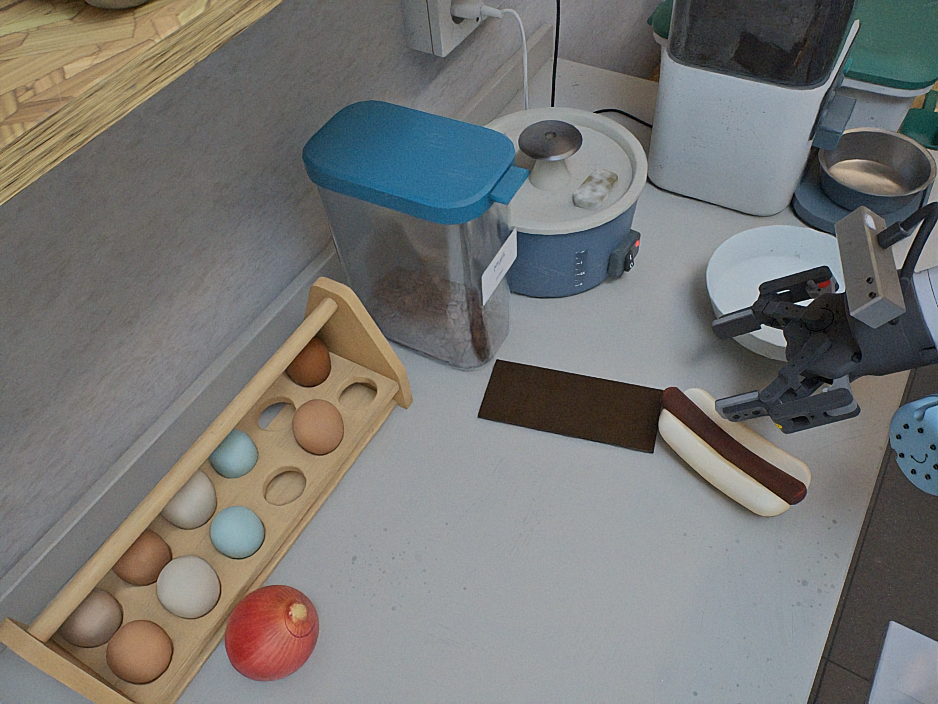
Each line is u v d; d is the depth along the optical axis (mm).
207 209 667
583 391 740
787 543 635
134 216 601
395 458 717
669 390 682
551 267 778
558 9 839
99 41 288
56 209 540
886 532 1534
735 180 852
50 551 632
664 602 613
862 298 500
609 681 578
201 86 611
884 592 1460
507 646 601
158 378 693
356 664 601
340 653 607
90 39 289
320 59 721
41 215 532
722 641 590
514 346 790
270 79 674
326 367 714
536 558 644
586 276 801
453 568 644
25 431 588
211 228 680
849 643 1407
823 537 636
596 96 1058
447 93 946
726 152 832
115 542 531
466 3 792
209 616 588
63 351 591
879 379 730
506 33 1020
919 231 498
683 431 661
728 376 746
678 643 592
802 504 656
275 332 790
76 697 602
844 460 679
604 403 729
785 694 563
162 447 705
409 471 707
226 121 648
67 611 507
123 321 632
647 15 1493
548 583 630
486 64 1004
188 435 731
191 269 677
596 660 589
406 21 809
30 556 627
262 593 574
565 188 789
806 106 756
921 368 1775
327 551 663
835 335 578
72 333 592
